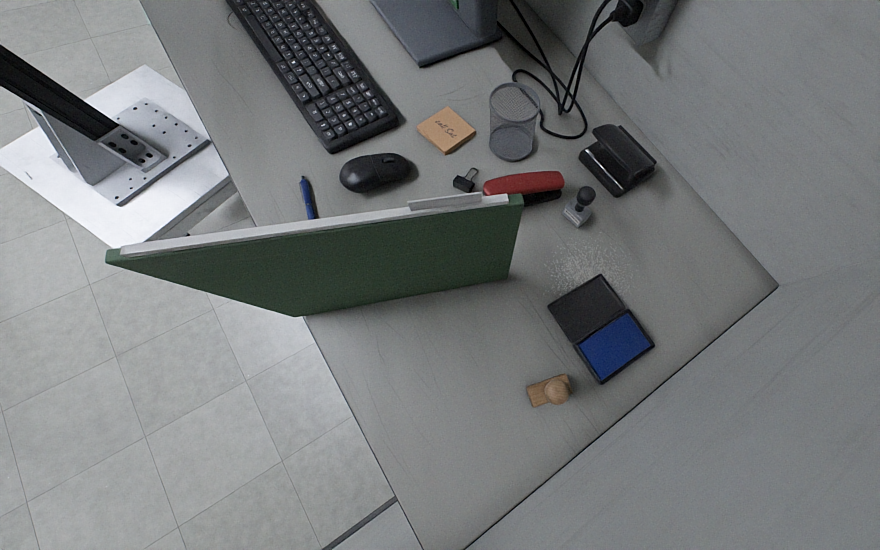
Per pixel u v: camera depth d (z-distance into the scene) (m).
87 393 1.001
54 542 0.885
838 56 0.354
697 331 0.510
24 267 1.092
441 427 0.424
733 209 0.558
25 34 1.375
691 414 0.349
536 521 0.346
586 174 0.581
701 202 0.592
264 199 0.494
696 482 0.251
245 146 0.519
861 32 0.332
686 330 0.509
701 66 0.479
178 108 0.830
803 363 0.307
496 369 0.455
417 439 0.416
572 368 0.469
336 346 0.440
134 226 0.723
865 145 0.374
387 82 0.594
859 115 0.365
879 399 0.215
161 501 0.940
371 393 0.427
